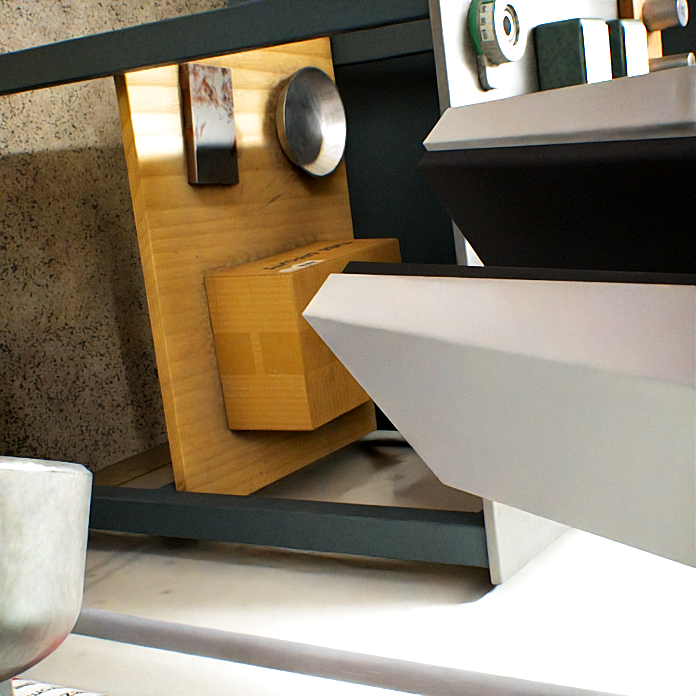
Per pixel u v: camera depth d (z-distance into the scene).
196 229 1.371
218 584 1.237
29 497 0.358
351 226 1.633
